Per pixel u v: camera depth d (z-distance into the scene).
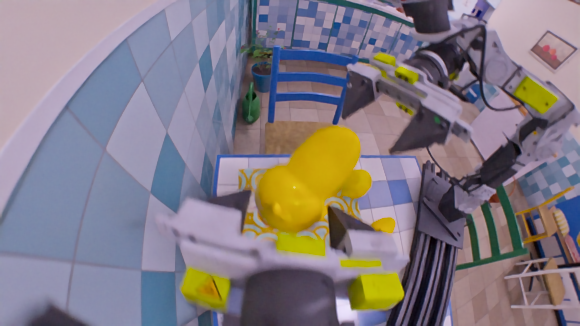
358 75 0.240
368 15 1.637
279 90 1.834
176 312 0.299
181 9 0.327
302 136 1.001
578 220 0.828
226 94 1.071
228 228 0.116
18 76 0.051
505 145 0.267
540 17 1.025
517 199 1.623
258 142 1.487
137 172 0.262
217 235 0.107
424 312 0.336
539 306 0.601
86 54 0.115
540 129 0.167
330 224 0.185
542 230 1.150
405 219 0.518
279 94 0.889
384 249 0.127
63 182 0.105
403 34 1.800
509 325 0.742
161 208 0.344
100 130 0.166
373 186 0.564
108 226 0.172
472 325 0.802
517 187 1.758
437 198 0.506
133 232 0.230
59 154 0.101
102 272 0.138
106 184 0.179
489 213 0.584
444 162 1.688
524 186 1.715
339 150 0.185
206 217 0.118
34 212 0.069
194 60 0.498
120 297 0.155
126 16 0.163
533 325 0.688
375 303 0.087
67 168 0.111
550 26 0.941
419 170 0.625
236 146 1.442
